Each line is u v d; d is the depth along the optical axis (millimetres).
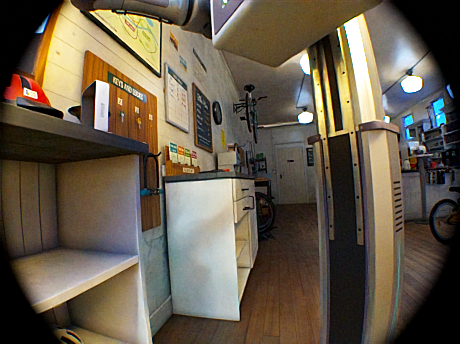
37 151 416
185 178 1271
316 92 443
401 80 4167
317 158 442
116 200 557
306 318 1136
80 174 592
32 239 520
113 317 548
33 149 392
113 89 906
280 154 7485
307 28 368
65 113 684
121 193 554
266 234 3106
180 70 1699
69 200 600
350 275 376
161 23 1361
